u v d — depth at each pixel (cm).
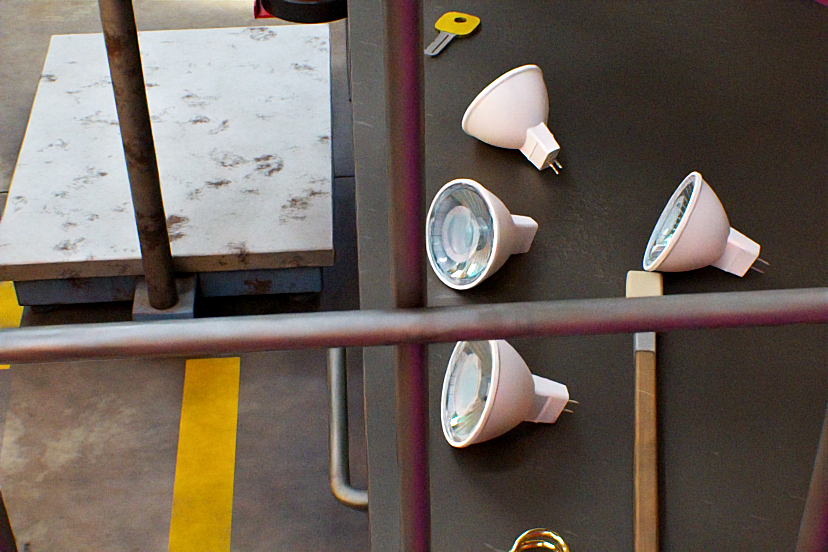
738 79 80.4
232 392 185.0
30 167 205.6
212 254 189.7
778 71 80.9
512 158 74.8
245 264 191.0
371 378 62.1
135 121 169.8
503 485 57.2
